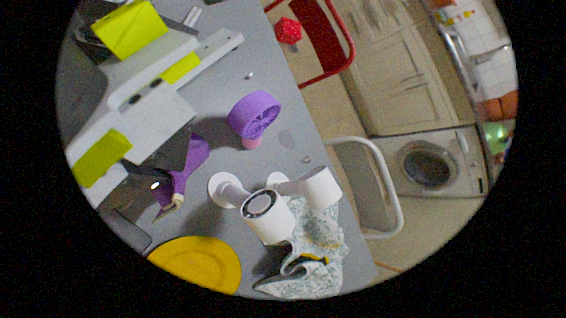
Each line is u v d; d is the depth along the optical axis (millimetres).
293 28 1535
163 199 169
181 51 90
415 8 1220
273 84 513
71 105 59
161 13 407
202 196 345
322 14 737
